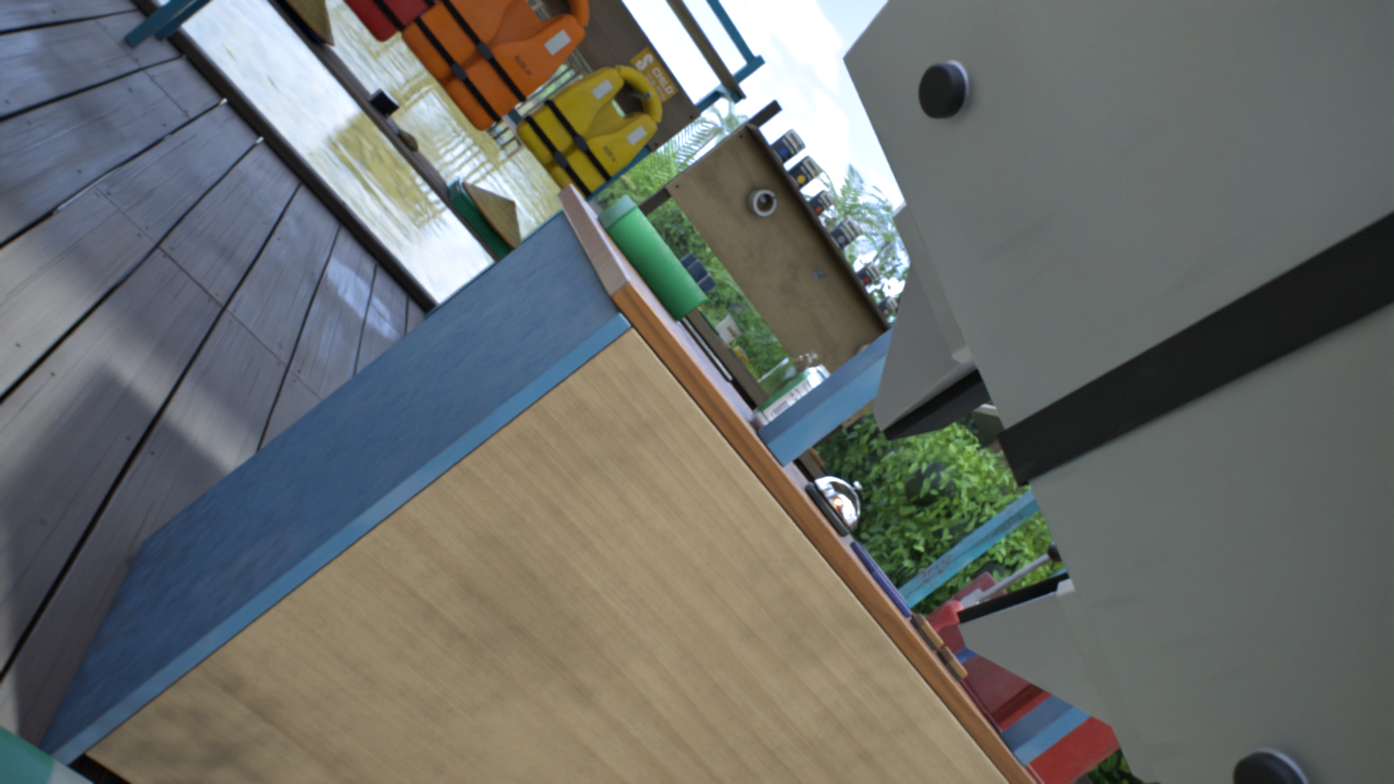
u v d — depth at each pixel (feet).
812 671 4.240
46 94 7.529
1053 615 0.438
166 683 3.531
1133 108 0.304
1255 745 0.297
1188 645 0.312
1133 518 0.323
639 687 4.047
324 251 11.062
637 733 4.130
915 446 45.299
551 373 3.464
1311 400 0.270
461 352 4.167
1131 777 34.915
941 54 0.368
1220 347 0.287
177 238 7.827
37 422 4.890
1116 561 0.331
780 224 13.629
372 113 10.824
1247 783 0.295
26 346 5.223
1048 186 0.335
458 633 3.749
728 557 3.924
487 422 3.471
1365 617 0.265
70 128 7.498
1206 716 0.310
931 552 42.855
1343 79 0.253
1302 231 0.266
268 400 7.290
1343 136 0.254
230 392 6.858
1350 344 0.260
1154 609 0.321
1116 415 0.320
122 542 4.839
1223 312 0.285
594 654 3.934
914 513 45.073
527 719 3.968
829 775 4.485
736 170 13.201
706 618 4.004
